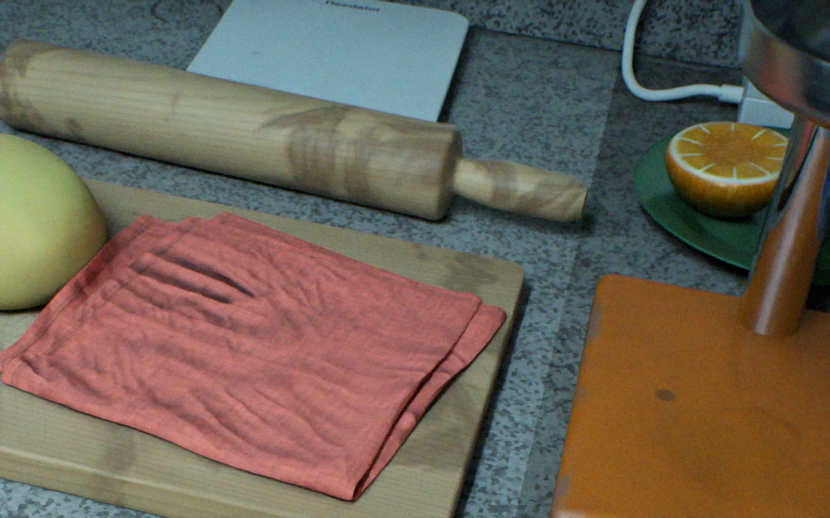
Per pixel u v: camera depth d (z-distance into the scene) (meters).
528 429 0.744
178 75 0.906
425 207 0.877
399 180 0.870
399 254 0.830
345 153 0.874
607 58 1.095
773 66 0.562
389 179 0.871
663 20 1.081
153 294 0.777
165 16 1.109
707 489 0.683
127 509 0.681
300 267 0.805
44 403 0.708
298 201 0.907
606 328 0.781
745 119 1.004
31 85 0.918
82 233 0.759
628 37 1.060
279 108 0.885
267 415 0.703
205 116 0.892
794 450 0.709
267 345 0.747
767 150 0.890
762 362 0.765
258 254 0.813
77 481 0.679
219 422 0.694
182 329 0.754
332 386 0.724
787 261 0.756
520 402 0.761
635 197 0.935
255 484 0.671
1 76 0.922
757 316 0.780
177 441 0.683
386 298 0.787
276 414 0.704
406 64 1.023
